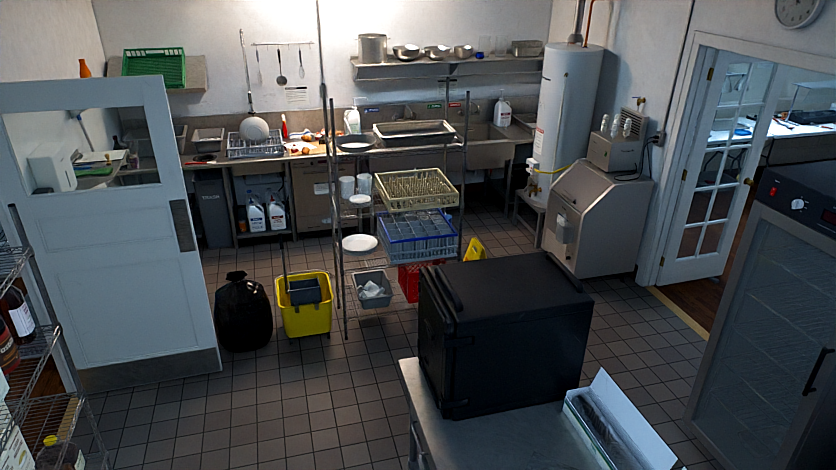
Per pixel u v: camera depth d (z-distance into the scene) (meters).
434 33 5.668
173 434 3.393
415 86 5.874
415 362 2.661
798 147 7.655
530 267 2.431
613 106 5.013
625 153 4.562
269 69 5.420
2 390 1.861
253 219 5.381
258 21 5.198
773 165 7.646
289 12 5.231
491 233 5.779
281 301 4.232
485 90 6.097
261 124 5.248
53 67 3.753
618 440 2.128
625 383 3.823
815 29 3.112
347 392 3.723
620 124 4.756
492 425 2.318
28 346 3.730
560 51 4.753
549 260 2.486
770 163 7.655
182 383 3.784
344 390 3.739
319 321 4.090
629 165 4.629
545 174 5.287
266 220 5.685
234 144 5.329
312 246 5.499
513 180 6.068
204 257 5.289
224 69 5.315
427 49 5.666
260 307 3.948
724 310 2.913
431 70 5.839
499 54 5.914
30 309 3.910
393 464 3.213
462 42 5.785
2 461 1.840
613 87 4.981
